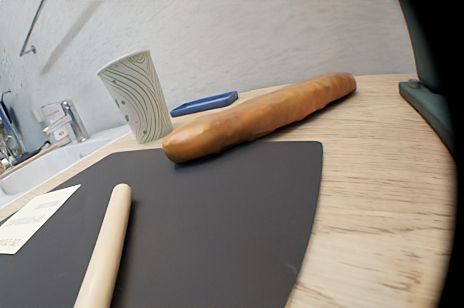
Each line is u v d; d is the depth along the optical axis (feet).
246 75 0.913
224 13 0.787
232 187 0.293
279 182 0.232
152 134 0.835
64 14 1.890
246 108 0.367
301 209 0.169
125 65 0.723
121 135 1.557
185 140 0.414
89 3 1.540
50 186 0.954
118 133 1.719
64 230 0.454
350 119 0.210
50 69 2.841
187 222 0.284
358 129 0.174
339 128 0.224
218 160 0.396
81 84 2.441
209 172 0.374
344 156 0.174
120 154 0.835
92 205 0.508
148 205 0.384
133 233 0.328
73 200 0.602
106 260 0.237
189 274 0.203
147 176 0.509
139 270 0.249
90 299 0.188
